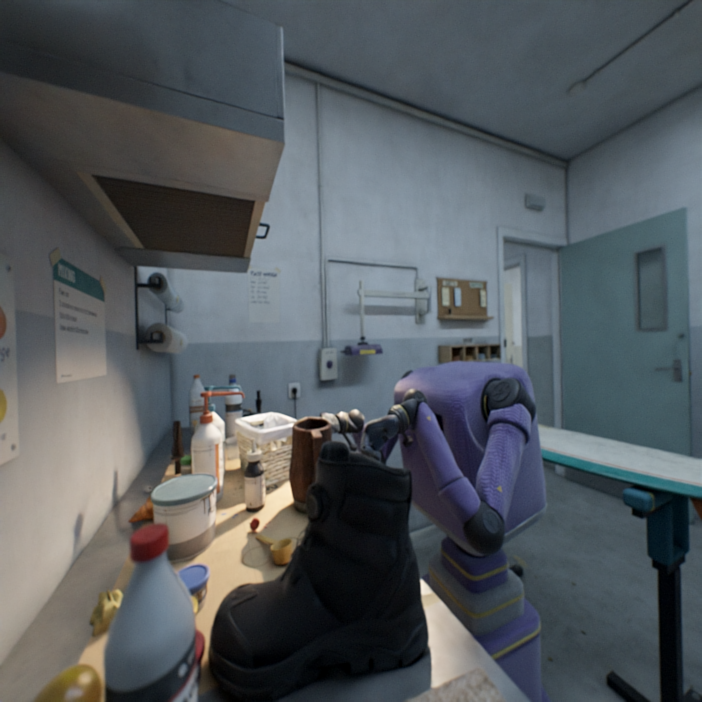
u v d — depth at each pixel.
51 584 0.525
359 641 0.372
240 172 0.533
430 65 2.111
